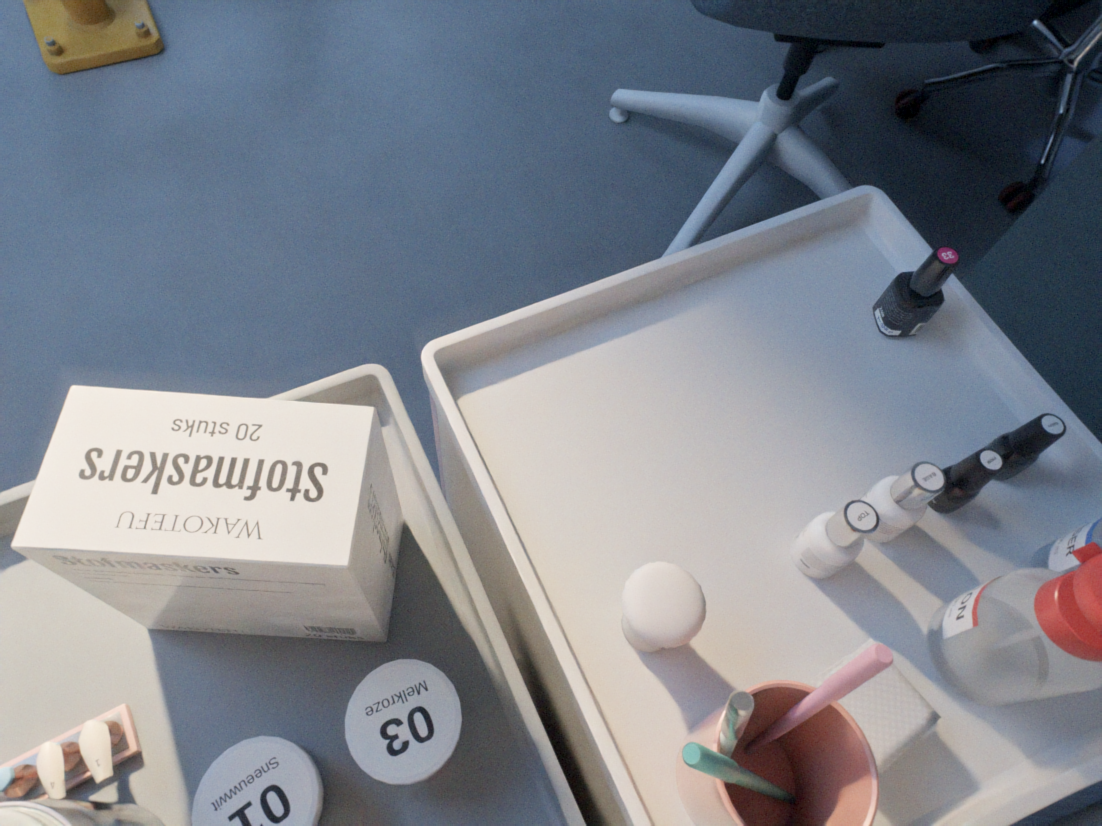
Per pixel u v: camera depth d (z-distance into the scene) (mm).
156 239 1566
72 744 427
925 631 488
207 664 460
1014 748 461
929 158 1759
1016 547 515
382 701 412
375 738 404
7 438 1367
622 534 506
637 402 549
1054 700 474
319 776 404
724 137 1762
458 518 700
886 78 1867
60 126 1682
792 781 442
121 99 1725
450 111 1759
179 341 1466
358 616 414
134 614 435
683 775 423
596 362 562
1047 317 1281
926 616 492
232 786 392
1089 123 1821
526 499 513
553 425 538
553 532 504
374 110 1749
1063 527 523
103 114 1704
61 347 1449
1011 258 1301
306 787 393
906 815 443
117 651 461
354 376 520
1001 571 508
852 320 588
